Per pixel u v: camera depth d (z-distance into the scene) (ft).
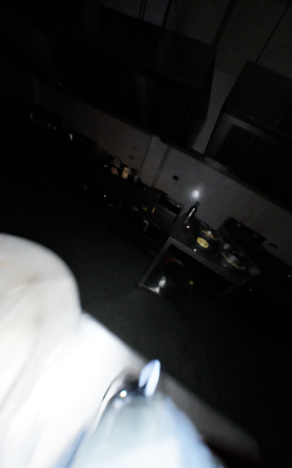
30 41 5.062
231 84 4.657
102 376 0.595
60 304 0.402
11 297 0.366
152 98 4.786
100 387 0.563
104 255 4.573
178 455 0.191
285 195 5.012
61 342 0.331
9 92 8.864
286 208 5.386
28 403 0.236
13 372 0.265
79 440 0.236
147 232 6.783
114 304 3.284
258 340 4.639
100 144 7.851
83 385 0.544
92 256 4.259
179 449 0.200
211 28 3.981
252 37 3.998
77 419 0.466
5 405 0.224
